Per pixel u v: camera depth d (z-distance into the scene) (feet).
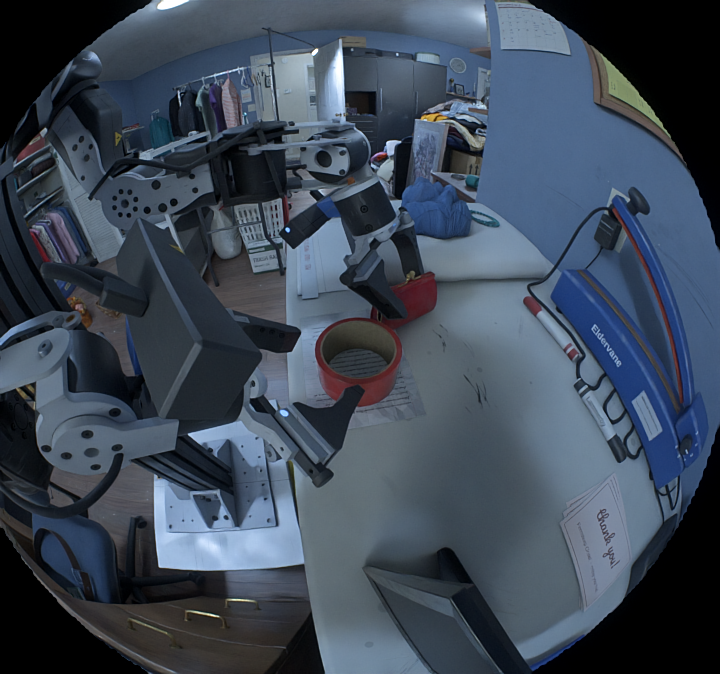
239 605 1.551
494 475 0.745
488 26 1.074
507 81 1.333
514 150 1.717
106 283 0.221
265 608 1.524
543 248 1.781
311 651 0.989
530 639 0.274
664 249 0.653
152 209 0.663
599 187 1.027
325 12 4.651
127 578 1.509
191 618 0.959
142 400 0.442
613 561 0.349
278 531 1.340
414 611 0.283
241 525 1.328
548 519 0.594
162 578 1.711
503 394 0.952
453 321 1.235
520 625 0.344
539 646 0.218
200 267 5.742
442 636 0.196
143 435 0.322
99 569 0.923
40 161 3.623
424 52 7.116
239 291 5.476
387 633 0.432
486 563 0.547
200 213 4.373
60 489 1.250
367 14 4.860
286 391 3.820
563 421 0.831
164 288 0.251
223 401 0.267
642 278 0.888
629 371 0.757
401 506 0.716
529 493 0.676
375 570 0.454
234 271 6.030
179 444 1.038
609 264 1.148
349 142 0.663
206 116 5.707
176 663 0.278
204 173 0.640
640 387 0.683
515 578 0.485
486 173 2.238
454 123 5.784
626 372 0.776
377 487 0.765
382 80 8.182
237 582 2.048
